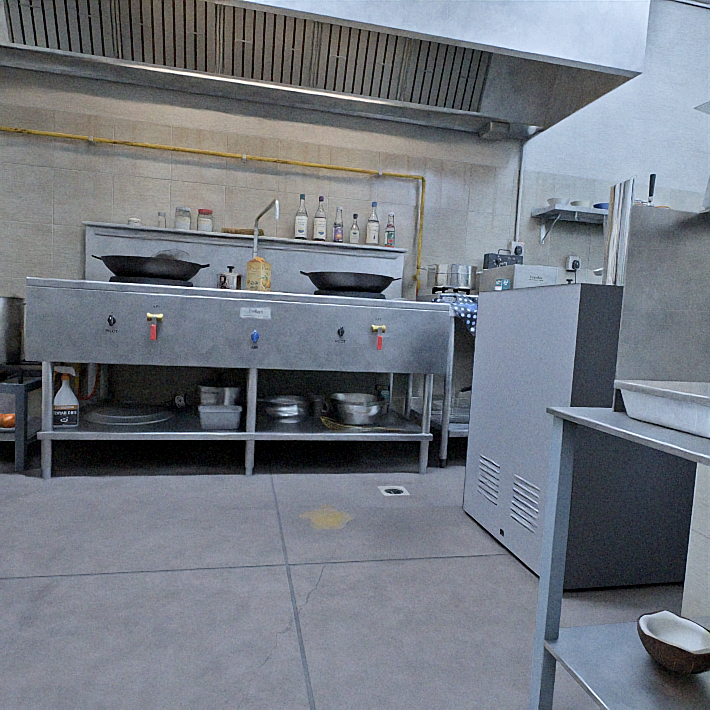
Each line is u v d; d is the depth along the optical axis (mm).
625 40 2331
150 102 2815
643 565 1477
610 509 1437
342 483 2288
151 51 2625
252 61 2734
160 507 1898
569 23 2267
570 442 893
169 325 2140
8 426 2372
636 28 2337
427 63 2865
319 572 1479
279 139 2969
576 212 3132
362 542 1694
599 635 939
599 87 2638
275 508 1954
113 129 2783
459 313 2506
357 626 1229
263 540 1668
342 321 2291
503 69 2945
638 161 3471
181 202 2886
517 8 2212
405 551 1645
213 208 2924
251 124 2934
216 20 2830
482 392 1886
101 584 1353
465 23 2170
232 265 2922
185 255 2865
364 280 2425
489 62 2913
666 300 904
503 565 1585
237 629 1192
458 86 2949
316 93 2823
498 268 3002
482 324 1906
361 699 994
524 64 2951
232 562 1510
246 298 2197
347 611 1290
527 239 3344
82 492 2006
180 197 2882
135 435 2187
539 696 925
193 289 2148
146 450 2645
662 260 895
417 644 1173
